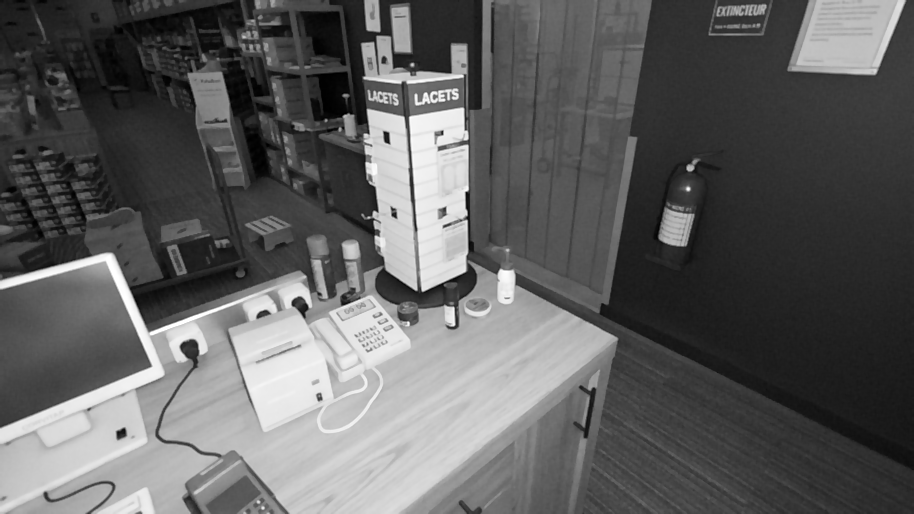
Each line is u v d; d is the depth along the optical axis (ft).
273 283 3.722
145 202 15.316
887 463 5.687
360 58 12.505
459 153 3.397
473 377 3.096
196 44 18.852
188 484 2.176
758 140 5.735
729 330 6.854
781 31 5.198
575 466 4.093
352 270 3.968
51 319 2.326
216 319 3.426
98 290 2.441
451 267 4.064
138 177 18.080
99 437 2.645
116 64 49.071
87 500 2.342
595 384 3.538
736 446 5.969
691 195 6.122
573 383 3.163
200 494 2.155
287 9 11.394
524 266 10.583
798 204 5.627
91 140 13.812
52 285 2.322
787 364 6.360
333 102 14.684
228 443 2.646
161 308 9.331
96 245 8.521
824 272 5.650
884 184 4.944
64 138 13.379
